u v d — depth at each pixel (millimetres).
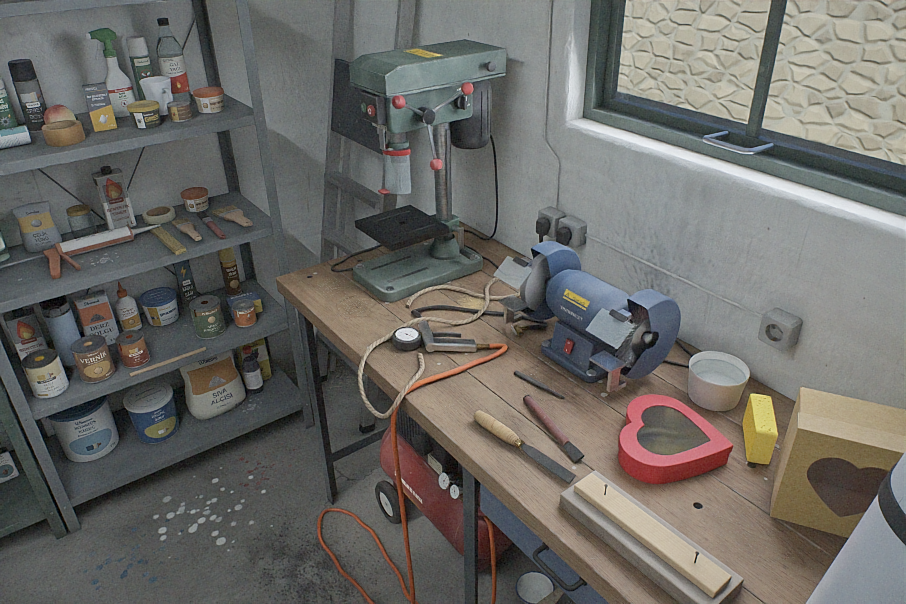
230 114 2085
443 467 1937
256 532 2268
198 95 2066
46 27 1999
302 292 1866
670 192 1543
